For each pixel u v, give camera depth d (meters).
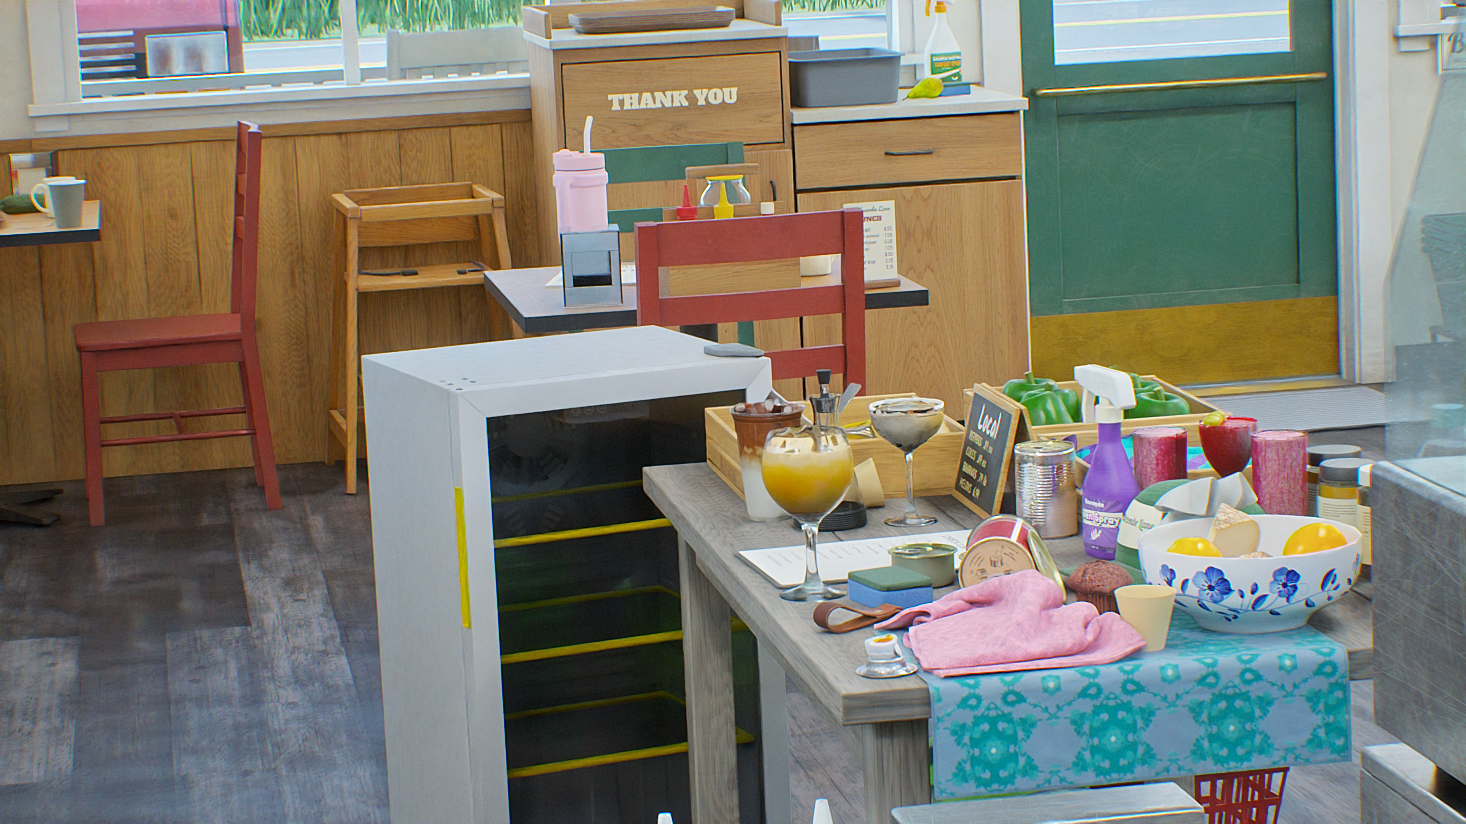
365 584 7.915
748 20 9.409
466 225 9.403
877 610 3.907
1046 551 4.003
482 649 5.028
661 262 6.173
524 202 9.552
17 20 9.268
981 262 9.157
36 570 8.252
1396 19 9.895
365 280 9.149
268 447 8.848
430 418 5.089
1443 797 1.790
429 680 5.227
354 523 8.647
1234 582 3.705
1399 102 9.932
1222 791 5.500
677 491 4.762
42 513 8.811
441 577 5.121
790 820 5.257
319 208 9.462
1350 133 9.923
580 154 6.844
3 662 7.303
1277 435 4.139
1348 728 3.690
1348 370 10.084
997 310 9.183
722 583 4.319
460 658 5.079
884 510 4.559
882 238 6.717
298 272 9.480
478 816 5.080
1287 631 3.773
